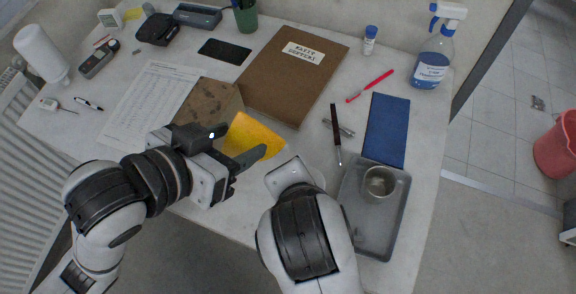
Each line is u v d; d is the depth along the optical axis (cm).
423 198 63.0
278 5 88.0
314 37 83.5
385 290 54.7
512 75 174.8
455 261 124.9
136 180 27.1
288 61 79.4
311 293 24.5
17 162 87.8
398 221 58.9
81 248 28.7
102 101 78.4
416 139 69.7
